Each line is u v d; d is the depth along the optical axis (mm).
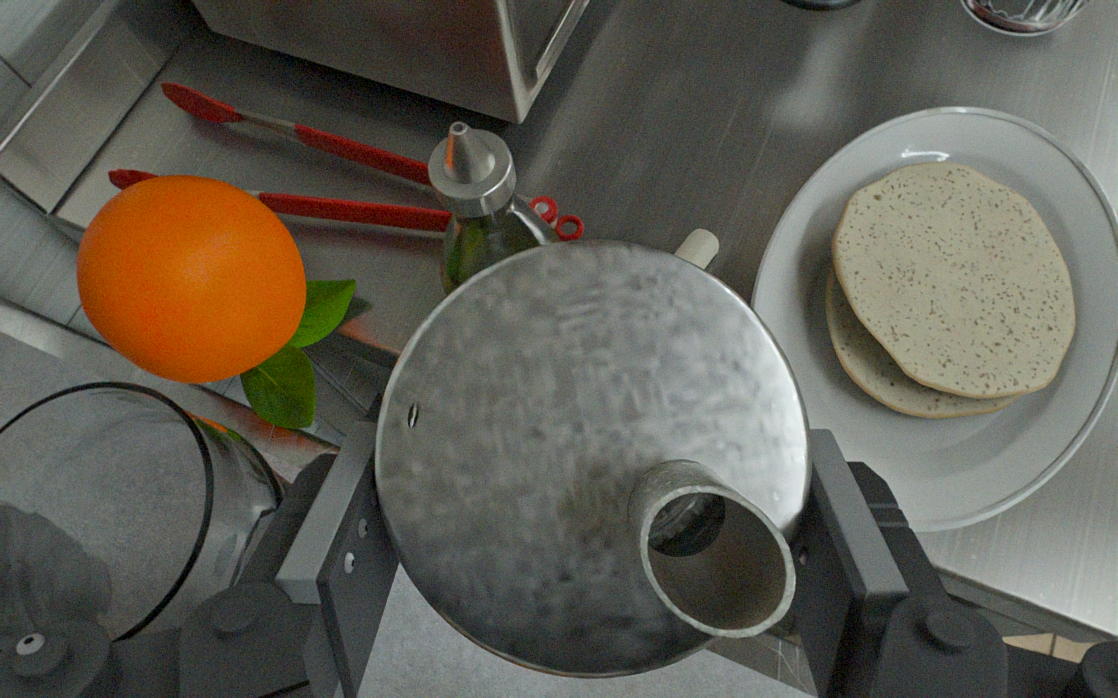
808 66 444
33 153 418
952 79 433
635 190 420
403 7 366
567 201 420
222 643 78
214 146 453
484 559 102
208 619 81
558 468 102
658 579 84
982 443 340
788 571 73
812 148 422
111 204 318
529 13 422
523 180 427
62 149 434
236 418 385
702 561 99
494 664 328
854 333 352
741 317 101
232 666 76
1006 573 331
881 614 88
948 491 325
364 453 110
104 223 311
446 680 327
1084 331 349
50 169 431
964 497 322
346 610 94
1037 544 334
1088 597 325
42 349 408
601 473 102
